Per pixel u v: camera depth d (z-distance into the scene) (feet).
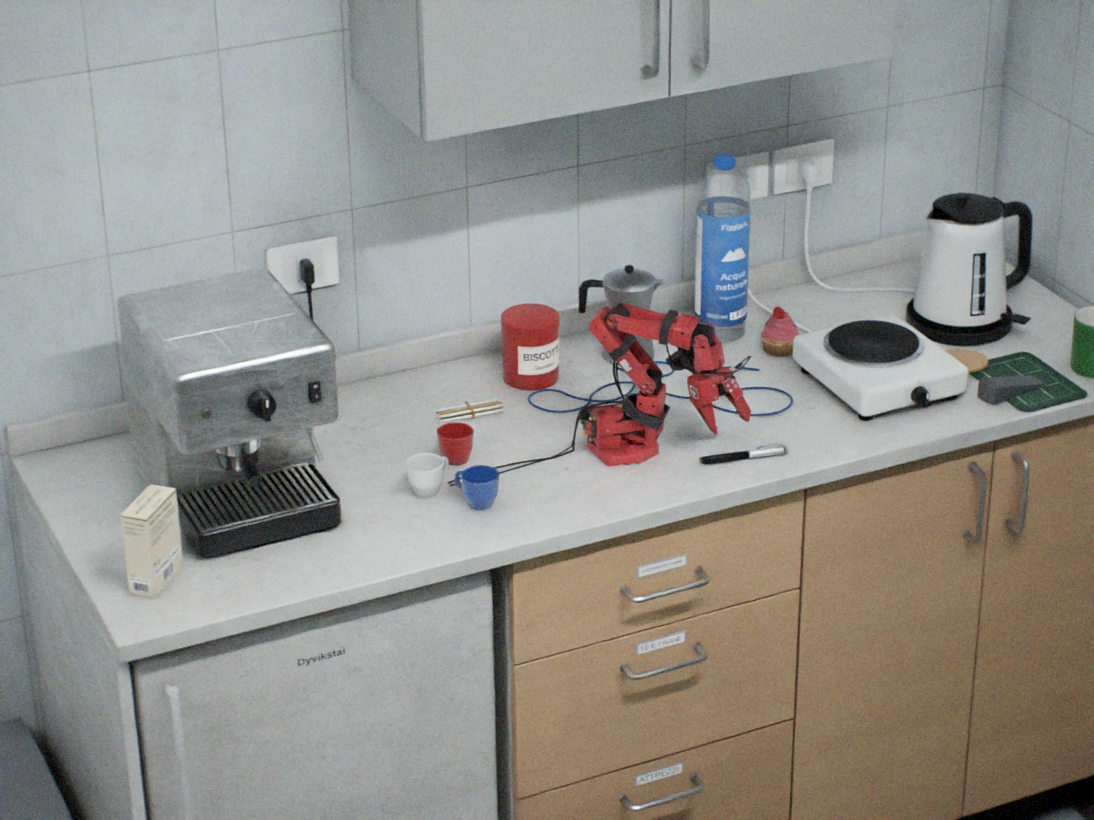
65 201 12.111
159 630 11.112
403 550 11.701
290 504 12.014
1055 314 13.876
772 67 12.380
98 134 12.034
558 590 12.046
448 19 11.476
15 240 12.086
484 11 11.539
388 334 13.253
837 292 14.155
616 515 11.969
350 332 13.144
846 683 13.185
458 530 11.858
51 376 12.491
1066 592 13.622
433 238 13.115
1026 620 13.580
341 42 12.386
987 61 14.212
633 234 13.663
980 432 12.723
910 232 14.488
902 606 13.117
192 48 12.052
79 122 11.965
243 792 11.778
